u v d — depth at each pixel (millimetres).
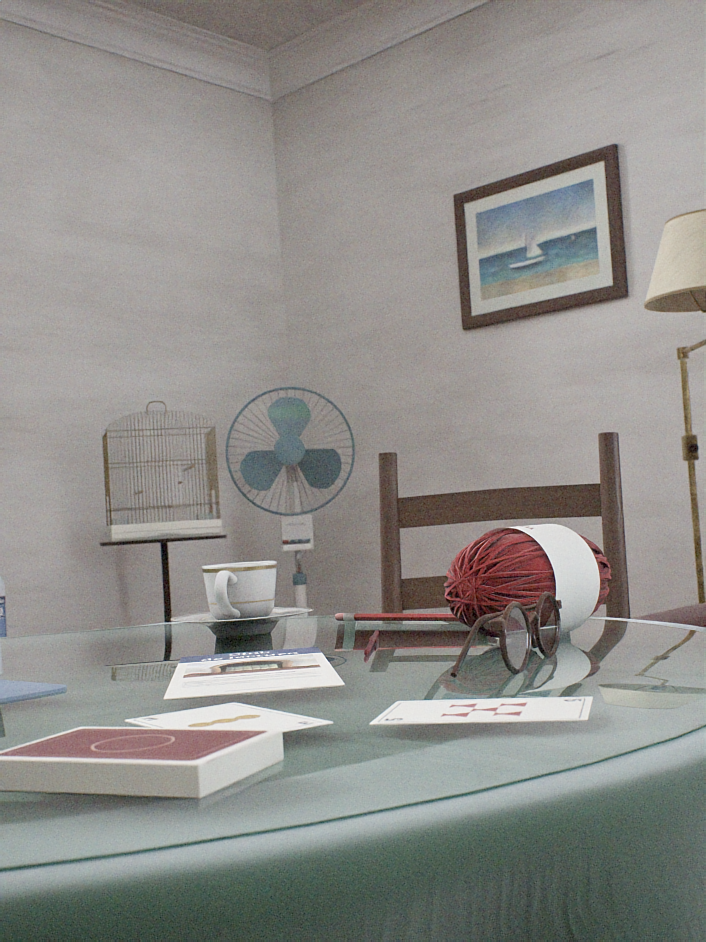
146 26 4018
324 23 4119
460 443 3895
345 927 322
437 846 337
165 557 3641
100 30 3942
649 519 3402
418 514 1693
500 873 348
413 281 4034
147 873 313
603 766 406
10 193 3677
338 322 4294
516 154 3723
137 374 3973
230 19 4054
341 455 3917
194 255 4198
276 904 313
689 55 3303
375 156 4155
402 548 4082
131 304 3979
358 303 4221
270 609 994
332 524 4327
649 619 2189
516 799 367
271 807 389
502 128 3761
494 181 3786
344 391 4276
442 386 3947
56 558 3689
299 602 3947
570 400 3588
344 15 4065
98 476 3827
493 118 3786
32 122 3756
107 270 3919
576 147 3566
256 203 4440
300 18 4080
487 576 777
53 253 3772
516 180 3695
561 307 3580
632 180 3432
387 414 4126
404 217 4061
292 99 4456
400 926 333
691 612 2297
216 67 4307
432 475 3982
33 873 320
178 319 4121
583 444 3557
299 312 4441
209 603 991
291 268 4470
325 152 4333
